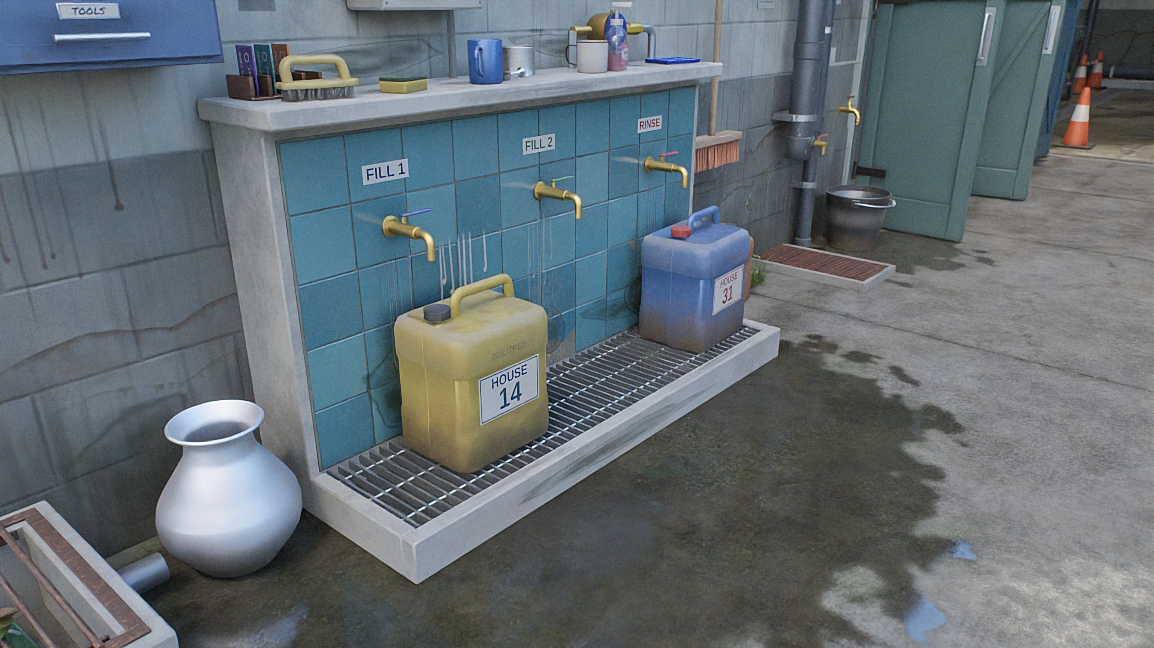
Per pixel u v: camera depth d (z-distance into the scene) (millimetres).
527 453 1948
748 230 3493
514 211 2087
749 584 1637
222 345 1793
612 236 2428
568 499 1915
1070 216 4411
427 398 1823
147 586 1553
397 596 1604
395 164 1771
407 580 1648
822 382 2500
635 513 1863
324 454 1820
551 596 1604
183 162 1632
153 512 1768
